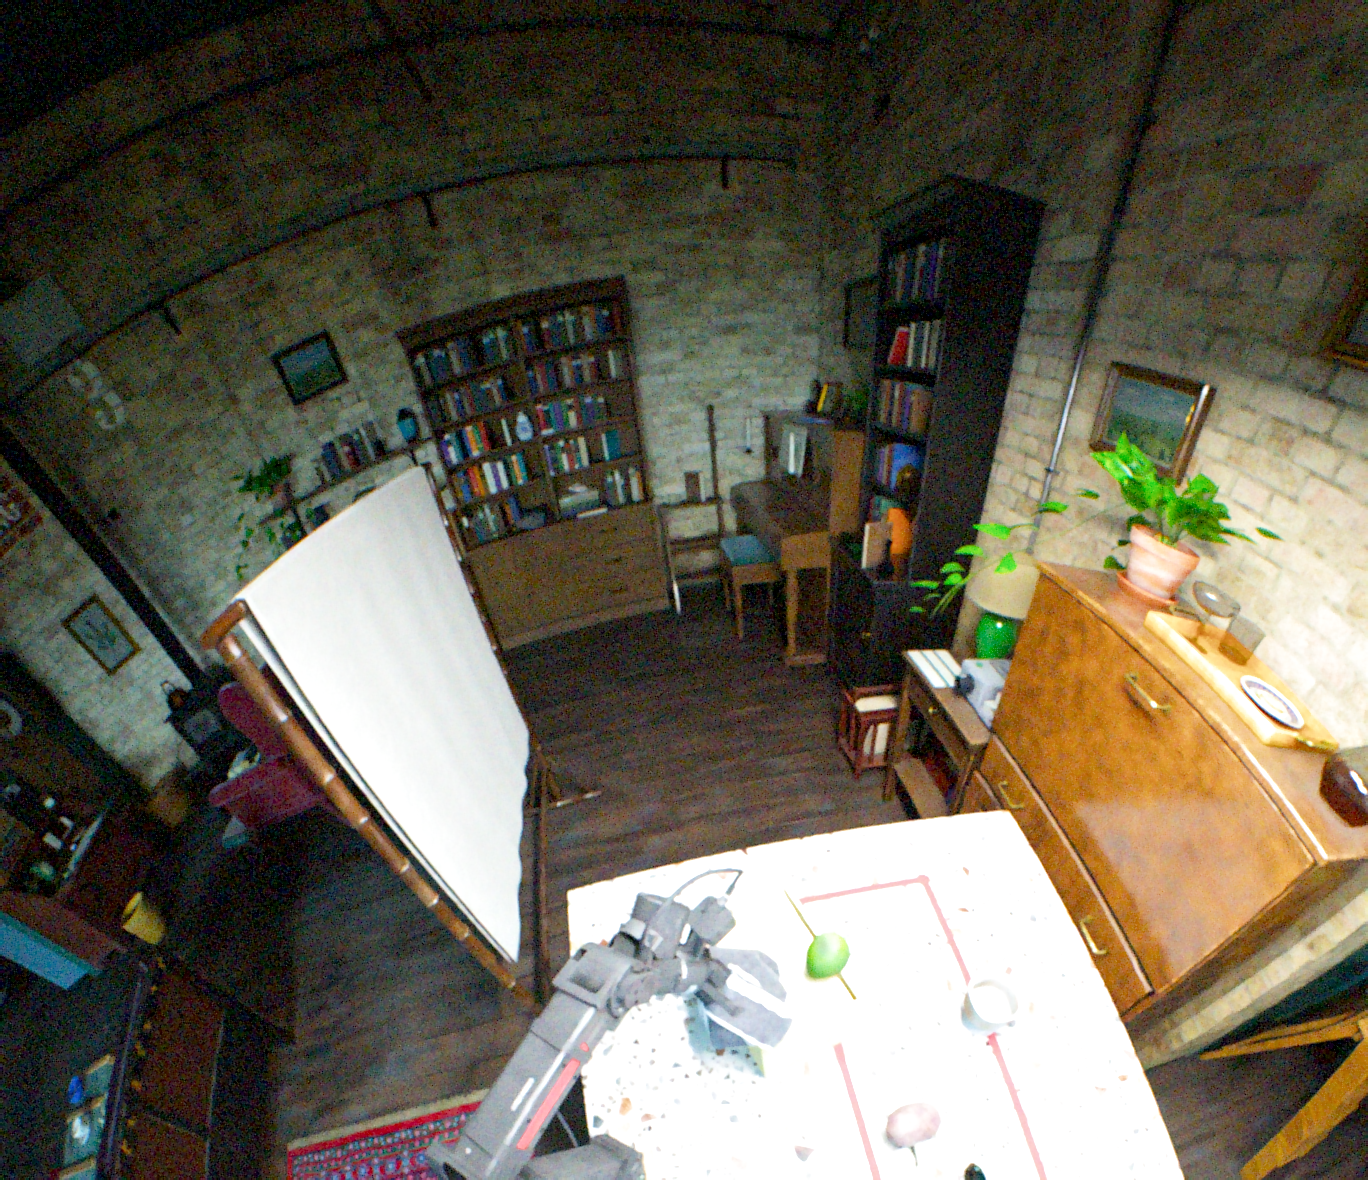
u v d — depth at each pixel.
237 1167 1.283
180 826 2.393
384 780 0.738
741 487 2.255
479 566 2.151
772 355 1.502
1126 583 0.746
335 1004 1.802
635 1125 0.874
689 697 2.457
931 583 0.985
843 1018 0.828
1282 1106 1.695
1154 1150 0.864
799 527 1.873
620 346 1.259
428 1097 1.671
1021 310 0.555
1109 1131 0.878
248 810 1.734
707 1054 0.921
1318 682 0.628
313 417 0.907
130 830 1.884
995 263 0.425
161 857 2.247
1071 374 0.630
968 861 1.086
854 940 1.007
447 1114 1.643
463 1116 1.642
